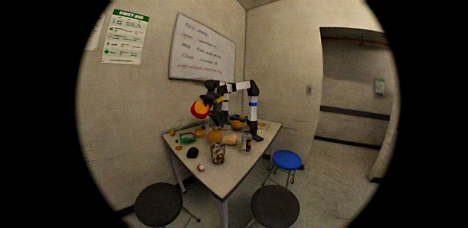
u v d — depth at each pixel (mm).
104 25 197
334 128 1798
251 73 1541
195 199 721
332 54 1659
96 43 195
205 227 456
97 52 219
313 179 930
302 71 1098
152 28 480
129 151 450
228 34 1184
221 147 508
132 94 472
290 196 450
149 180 550
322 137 1985
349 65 1440
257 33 1389
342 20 636
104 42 238
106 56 276
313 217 455
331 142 1816
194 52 833
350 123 1536
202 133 722
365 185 481
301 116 1161
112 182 286
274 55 1290
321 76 962
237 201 760
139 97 518
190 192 793
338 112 1715
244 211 646
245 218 573
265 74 1407
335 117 1780
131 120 476
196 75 901
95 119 259
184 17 651
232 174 392
